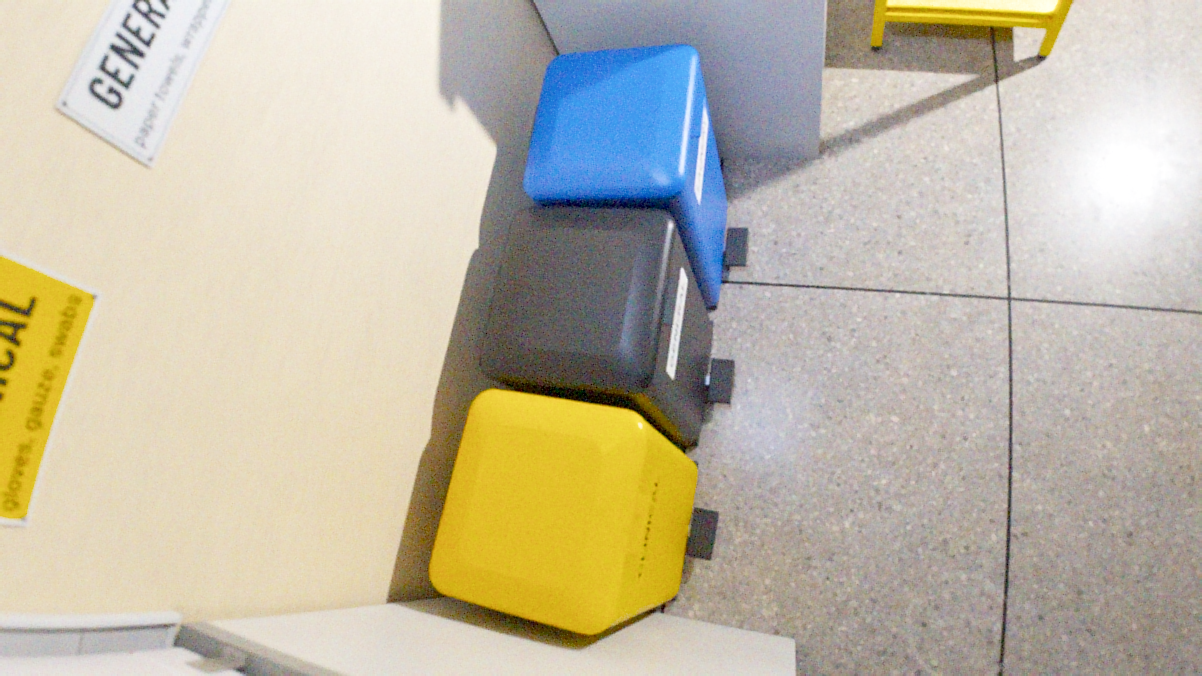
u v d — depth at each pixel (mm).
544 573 834
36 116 429
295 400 727
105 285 501
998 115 1451
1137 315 1229
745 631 1225
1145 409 1171
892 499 1252
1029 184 1379
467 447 928
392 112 854
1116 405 1189
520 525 863
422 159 930
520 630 889
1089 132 1378
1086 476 1165
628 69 1071
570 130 1061
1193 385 1156
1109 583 1094
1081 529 1138
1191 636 1017
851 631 1194
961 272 1360
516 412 923
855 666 1171
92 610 494
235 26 599
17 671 368
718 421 1395
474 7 1027
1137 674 1027
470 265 1084
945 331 1329
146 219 533
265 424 686
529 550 849
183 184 566
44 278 447
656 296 931
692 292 1153
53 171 448
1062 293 1287
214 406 619
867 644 1179
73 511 480
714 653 952
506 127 1169
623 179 1007
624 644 916
